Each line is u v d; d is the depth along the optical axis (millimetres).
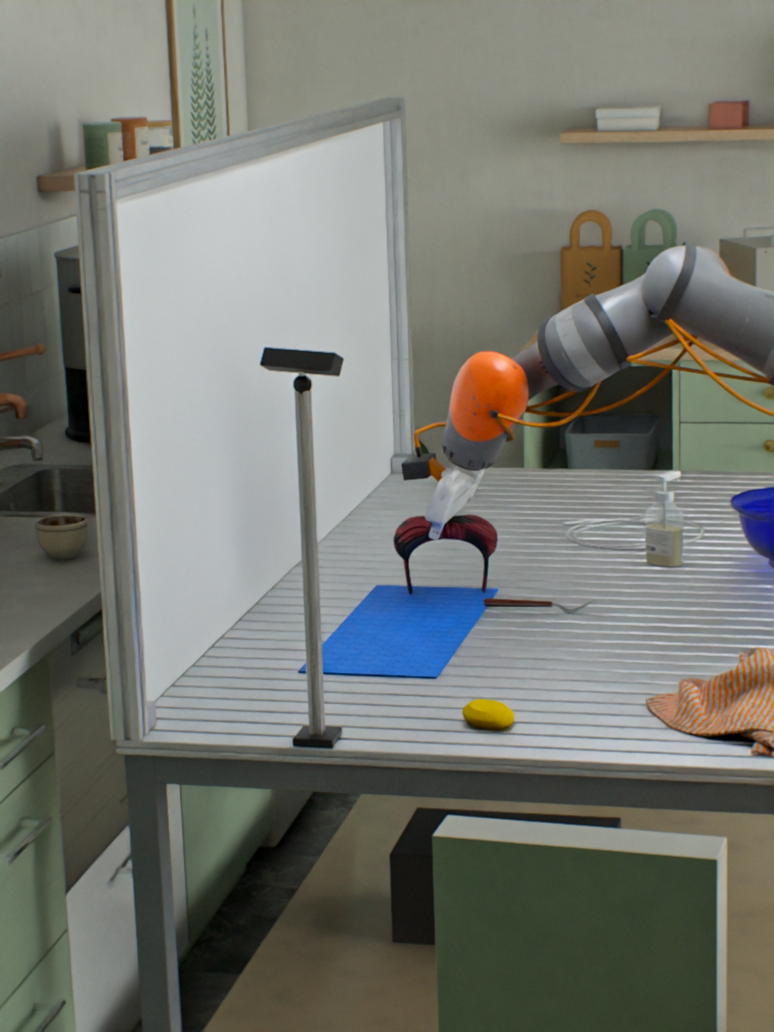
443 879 2095
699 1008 2049
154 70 5716
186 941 4134
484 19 6349
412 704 3369
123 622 3207
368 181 4711
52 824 3440
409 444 4991
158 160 3270
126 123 5153
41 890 3399
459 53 6387
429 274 6558
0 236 4732
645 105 6309
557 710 3319
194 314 3577
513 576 4075
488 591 3965
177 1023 3387
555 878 2061
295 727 3283
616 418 6378
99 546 3186
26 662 3268
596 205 6405
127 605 3198
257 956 3774
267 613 3898
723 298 3584
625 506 4586
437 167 6478
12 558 3808
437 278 6556
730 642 3627
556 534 4374
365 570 4153
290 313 4135
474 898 2090
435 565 4171
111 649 3220
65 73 5092
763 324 3593
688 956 2040
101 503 3169
